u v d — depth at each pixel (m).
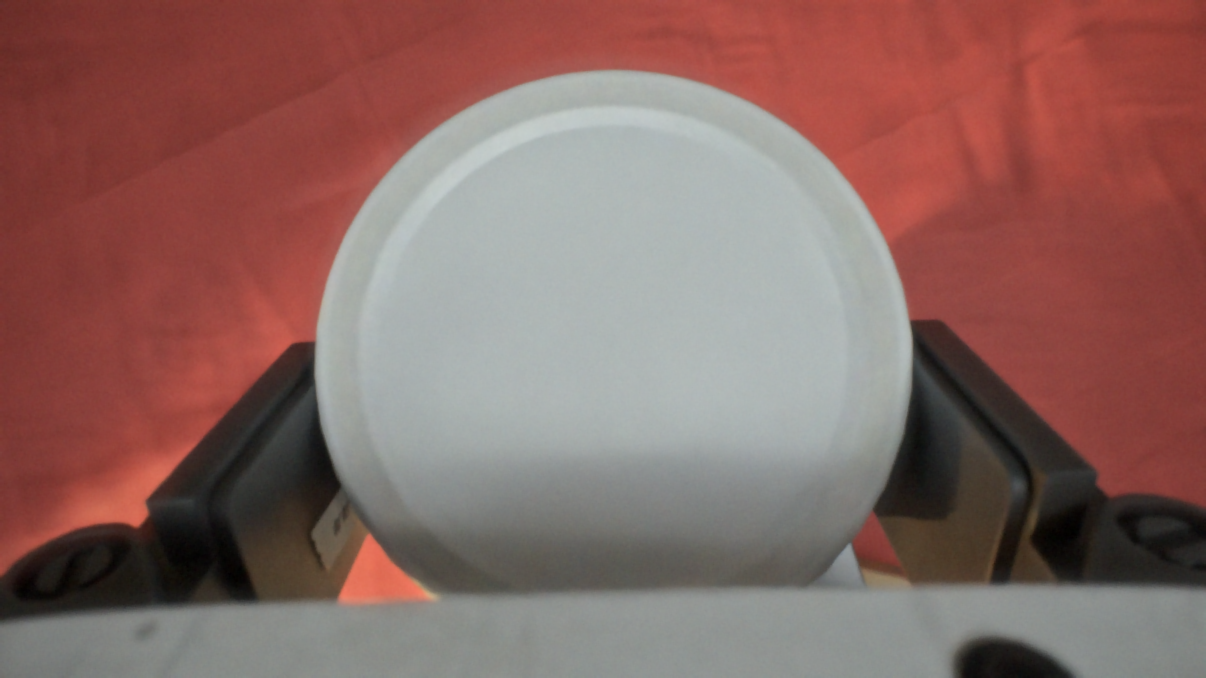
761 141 0.098
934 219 0.374
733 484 0.092
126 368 0.381
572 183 0.099
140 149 0.394
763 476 0.092
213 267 0.385
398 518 0.091
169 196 0.390
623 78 0.100
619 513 0.092
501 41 0.393
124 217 0.390
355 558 0.106
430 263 0.098
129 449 0.374
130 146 0.394
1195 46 0.378
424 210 0.099
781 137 0.098
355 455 0.092
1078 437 0.359
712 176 0.099
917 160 0.377
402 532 0.091
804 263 0.097
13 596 0.063
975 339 0.366
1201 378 0.360
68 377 0.382
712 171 0.099
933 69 0.381
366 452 0.092
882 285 0.095
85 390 0.381
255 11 0.400
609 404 0.094
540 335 0.096
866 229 0.096
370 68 0.392
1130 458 0.357
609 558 0.091
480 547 0.091
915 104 0.380
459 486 0.093
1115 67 0.379
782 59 0.386
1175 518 0.068
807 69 0.385
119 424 0.378
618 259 0.097
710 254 0.097
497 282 0.097
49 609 0.061
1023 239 0.371
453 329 0.096
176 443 0.370
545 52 0.391
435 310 0.097
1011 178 0.374
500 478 0.093
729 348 0.095
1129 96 0.377
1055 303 0.367
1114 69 0.379
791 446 0.093
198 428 0.371
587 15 0.393
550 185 0.099
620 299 0.096
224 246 0.386
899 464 0.100
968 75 0.380
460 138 0.099
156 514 0.071
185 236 0.388
